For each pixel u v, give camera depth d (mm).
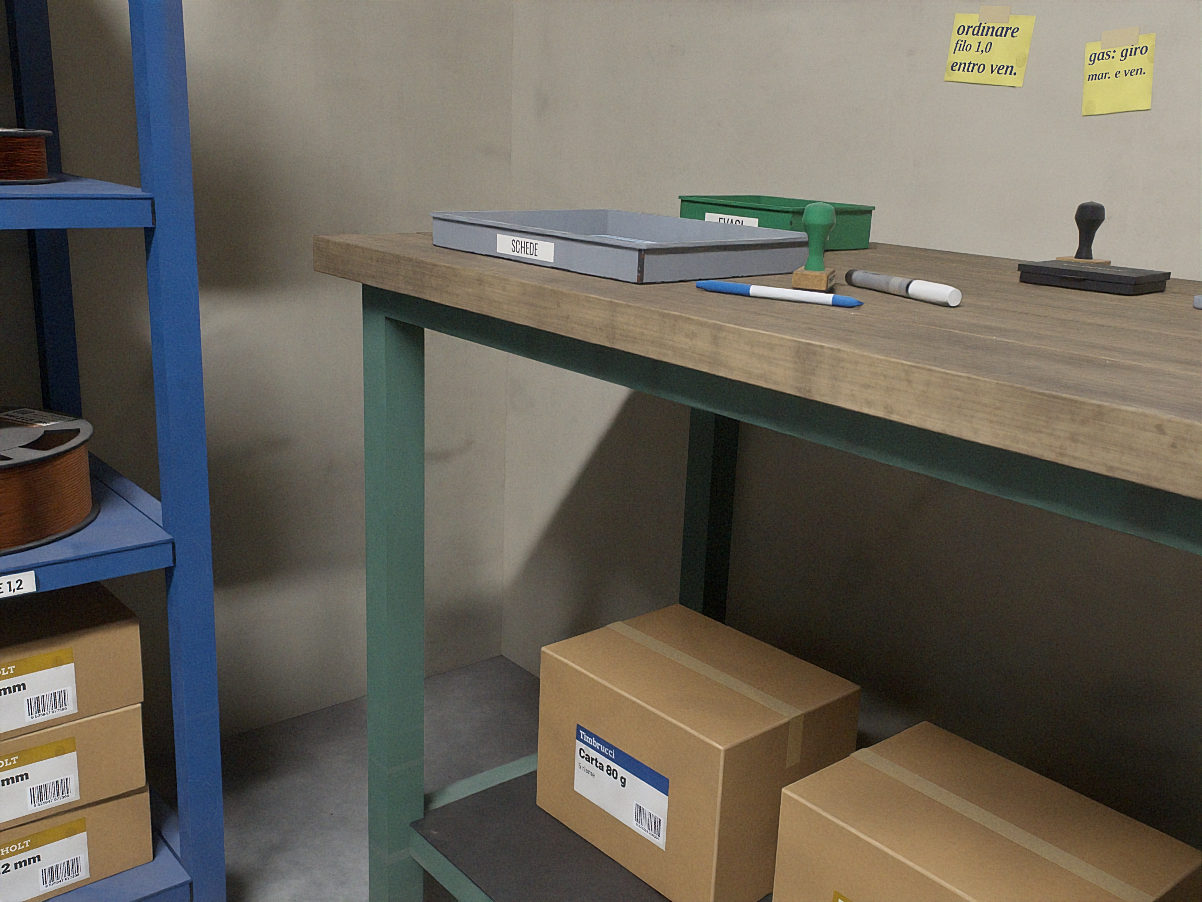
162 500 1361
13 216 1169
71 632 1353
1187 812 1318
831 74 1551
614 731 1382
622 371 993
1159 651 1316
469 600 2288
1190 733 1302
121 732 1416
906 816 1139
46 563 1263
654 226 1343
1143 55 1241
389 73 1934
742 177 1696
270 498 1971
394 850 1472
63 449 1313
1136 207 1268
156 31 1210
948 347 776
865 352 748
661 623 1554
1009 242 1387
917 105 1458
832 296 935
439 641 2265
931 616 1545
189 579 1366
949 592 1518
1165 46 1224
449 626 2272
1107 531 1343
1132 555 1324
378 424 1337
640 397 1935
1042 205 1349
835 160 1565
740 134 1688
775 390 810
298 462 1989
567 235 1075
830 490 1648
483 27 2025
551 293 990
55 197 1187
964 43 1396
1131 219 1274
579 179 1979
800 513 1698
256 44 1788
